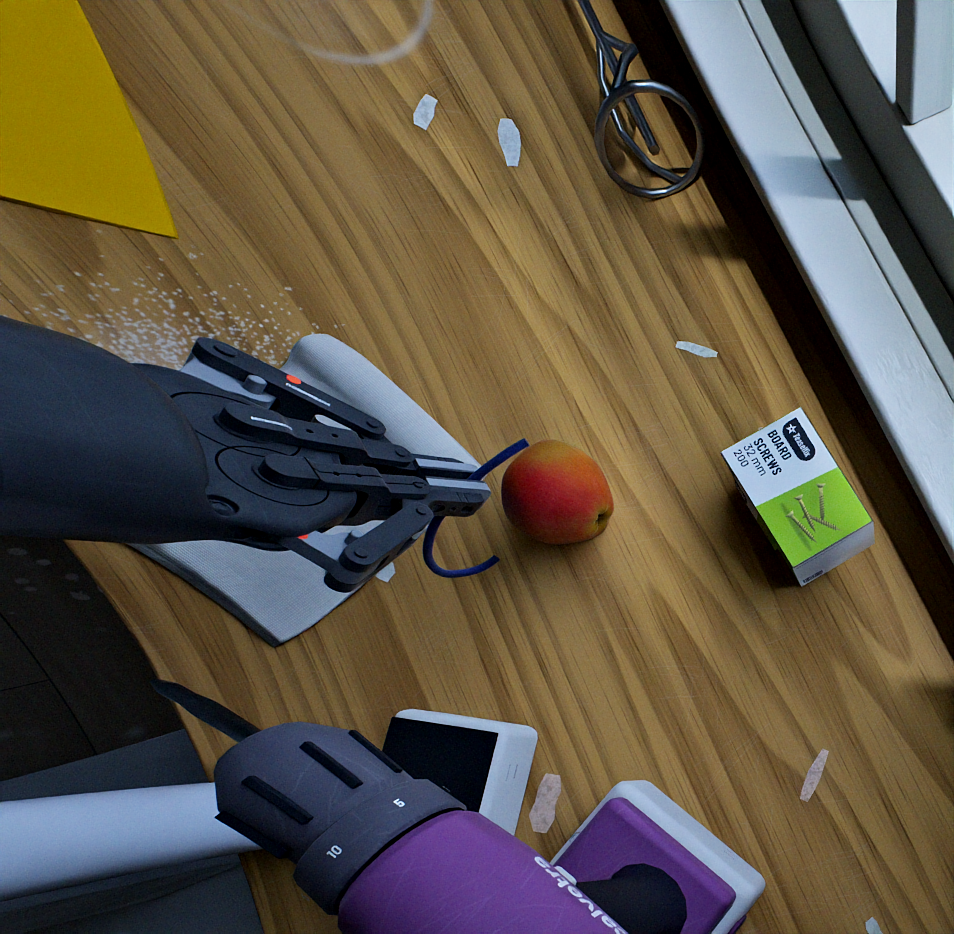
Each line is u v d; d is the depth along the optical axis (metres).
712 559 0.520
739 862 0.464
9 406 0.285
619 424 0.537
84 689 1.299
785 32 0.515
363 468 0.369
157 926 1.225
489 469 0.427
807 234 0.490
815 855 0.485
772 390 0.543
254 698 0.500
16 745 1.285
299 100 0.574
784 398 0.542
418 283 0.555
